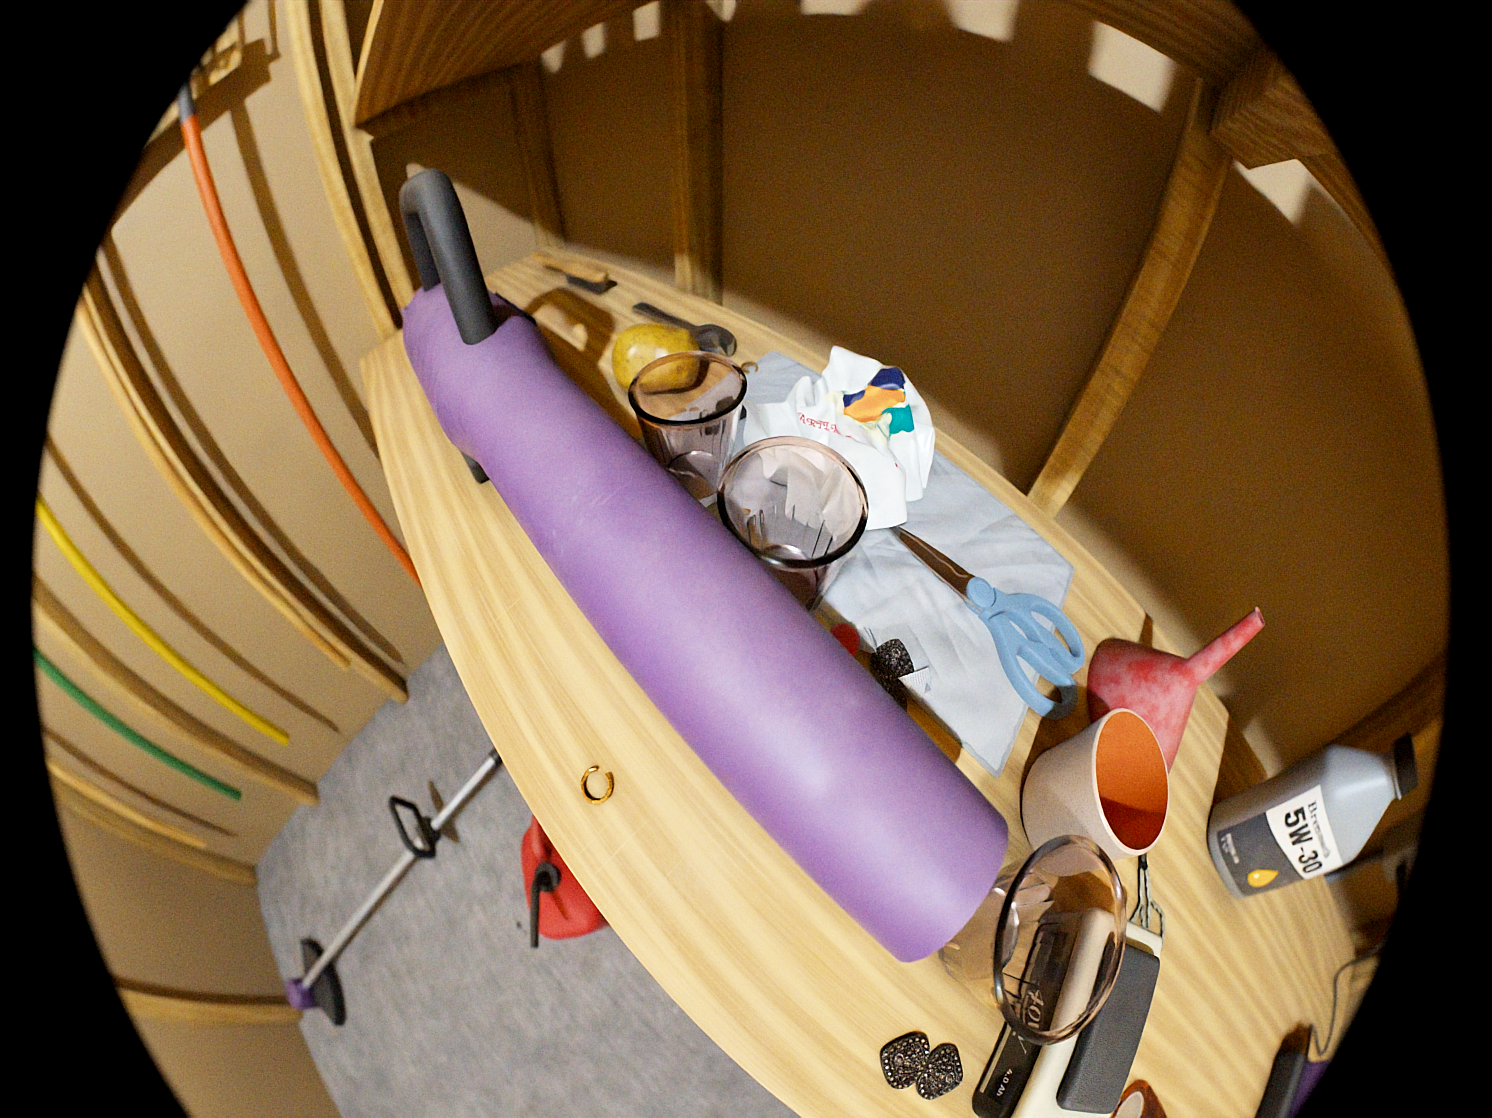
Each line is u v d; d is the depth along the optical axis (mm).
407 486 369
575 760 248
